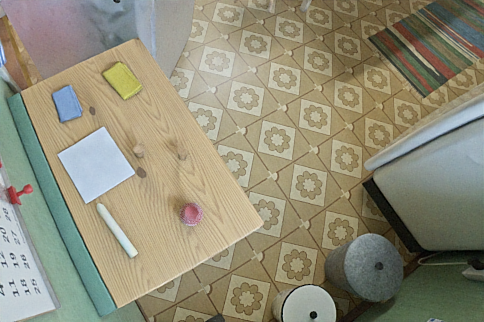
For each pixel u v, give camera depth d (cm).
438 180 108.8
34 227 57.6
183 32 169.9
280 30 197.3
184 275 142.7
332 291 136.5
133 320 101.9
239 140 168.0
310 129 169.5
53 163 80.3
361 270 114.4
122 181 78.1
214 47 192.1
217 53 190.3
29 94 88.6
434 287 109.1
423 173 114.0
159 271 69.8
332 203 153.2
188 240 72.3
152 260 70.8
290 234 148.2
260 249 146.1
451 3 207.8
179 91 180.3
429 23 200.3
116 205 75.9
